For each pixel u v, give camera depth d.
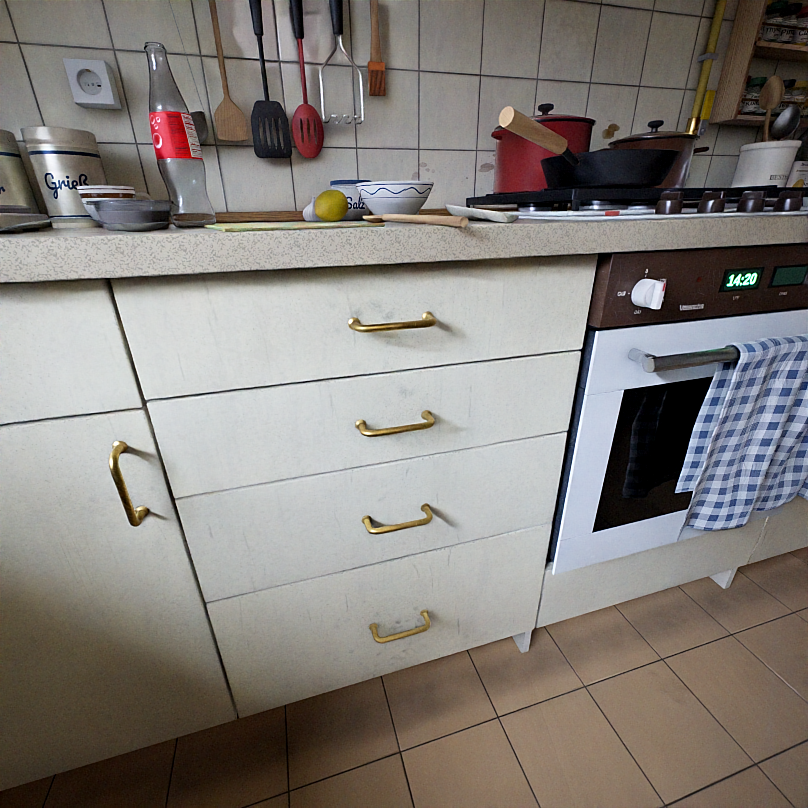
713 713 0.828
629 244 0.550
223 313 0.470
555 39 0.979
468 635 0.832
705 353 0.601
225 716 0.728
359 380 0.549
